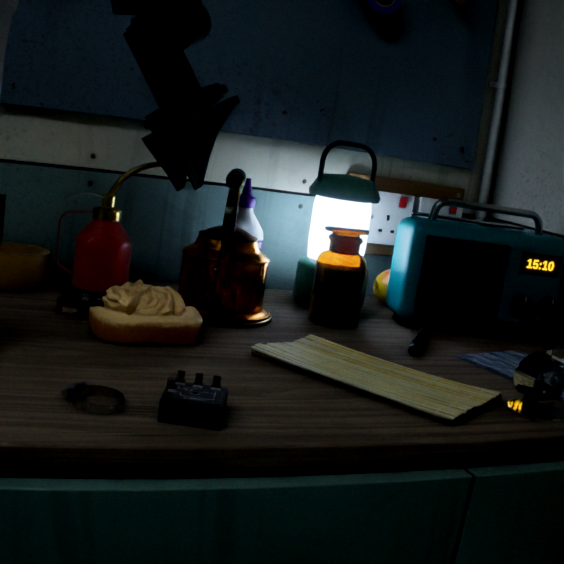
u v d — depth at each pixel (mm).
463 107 1231
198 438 559
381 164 1218
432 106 1210
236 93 1094
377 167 1216
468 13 1198
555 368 712
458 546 631
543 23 1187
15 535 487
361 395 719
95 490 502
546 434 671
